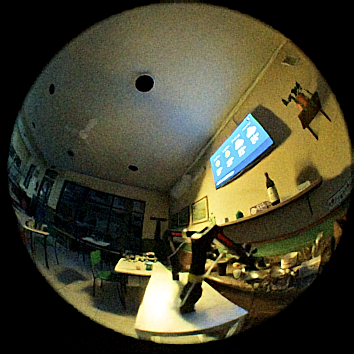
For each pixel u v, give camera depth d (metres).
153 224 3.269
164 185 3.551
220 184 1.354
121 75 0.896
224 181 1.291
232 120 1.429
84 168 2.721
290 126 0.555
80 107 1.113
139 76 0.949
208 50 0.658
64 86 0.584
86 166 2.630
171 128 1.759
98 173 2.975
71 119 1.238
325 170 0.228
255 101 0.969
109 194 3.249
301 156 0.466
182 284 0.447
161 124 1.685
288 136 0.590
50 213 1.586
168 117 1.576
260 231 0.707
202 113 1.504
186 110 1.471
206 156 2.040
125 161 2.493
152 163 2.575
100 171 2.873
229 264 0.767
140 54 0.683
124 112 1.427
